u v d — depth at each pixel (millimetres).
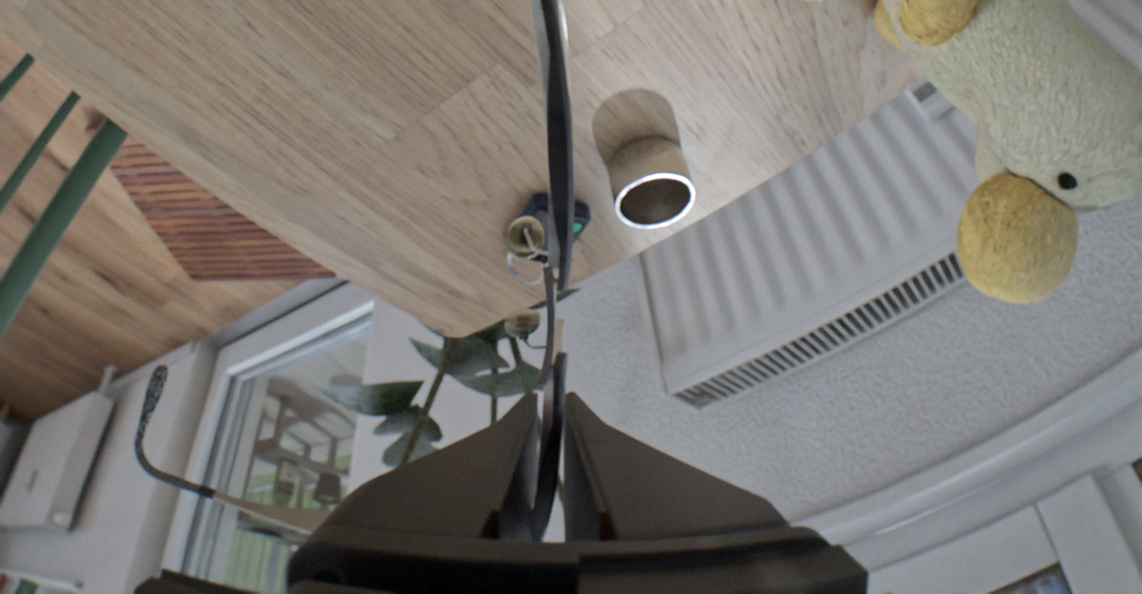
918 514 487
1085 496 373
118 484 1500
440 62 302
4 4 282
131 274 1633
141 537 1235
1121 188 130
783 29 295
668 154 318
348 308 1502
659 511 60
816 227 629
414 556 50
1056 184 143
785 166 347
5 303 413
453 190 349
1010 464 426
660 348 661
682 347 641
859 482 488
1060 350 430
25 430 2555
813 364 620
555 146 90
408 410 607
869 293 528
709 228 735
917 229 536
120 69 304
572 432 97
